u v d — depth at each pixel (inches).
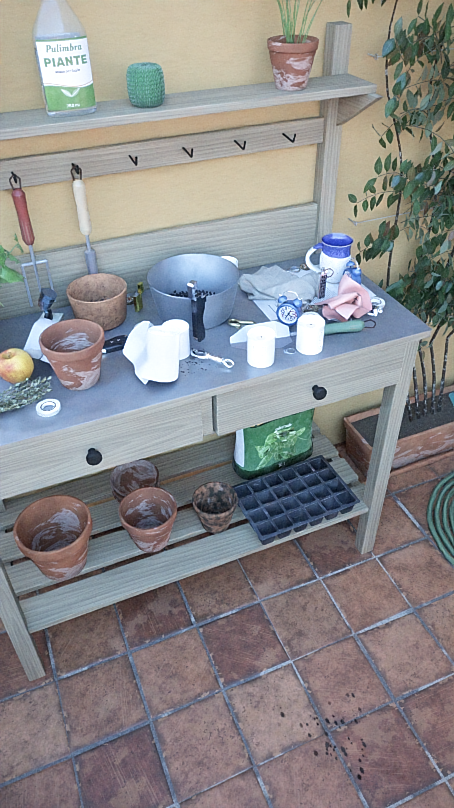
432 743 60.81
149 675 66.41
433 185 72.04
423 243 72.94
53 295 56.02
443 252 76.21
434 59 59.21
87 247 57.21
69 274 59.34
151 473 74.67
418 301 78.11
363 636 69.62
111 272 60.95
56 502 66.30
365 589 74.33
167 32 51.52
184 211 61.63
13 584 65.40
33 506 65.21
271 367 52.35
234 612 72.18
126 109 48.79
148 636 69.90
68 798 57.43
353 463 90.39
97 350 47.93
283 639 69.44
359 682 65.58
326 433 91.52
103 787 58.12
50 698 64.61
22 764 59.72
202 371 52.02
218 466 86.36
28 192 54.69
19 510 73.28
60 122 46.18
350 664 67.12
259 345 50.82
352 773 58.80
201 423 52.58
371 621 71.07
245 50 54.83
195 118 56.63
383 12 57.69
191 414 51.49
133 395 49.62
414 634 69.75
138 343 51.98
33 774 59.05
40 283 58.72
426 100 62.14
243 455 74.26
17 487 48.74
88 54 45.61
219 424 53.51
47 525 67.08
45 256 57.35
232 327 57.25
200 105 49.48
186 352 53.19
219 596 73.80
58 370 48.43
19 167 51.93
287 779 58.48
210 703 64.04
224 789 57.87
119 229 60.06
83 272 59.78
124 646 69.00
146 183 58.41
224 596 73.80
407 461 89.26
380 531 81.05
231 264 58.79
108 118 47.21
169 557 67.86
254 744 60.92
